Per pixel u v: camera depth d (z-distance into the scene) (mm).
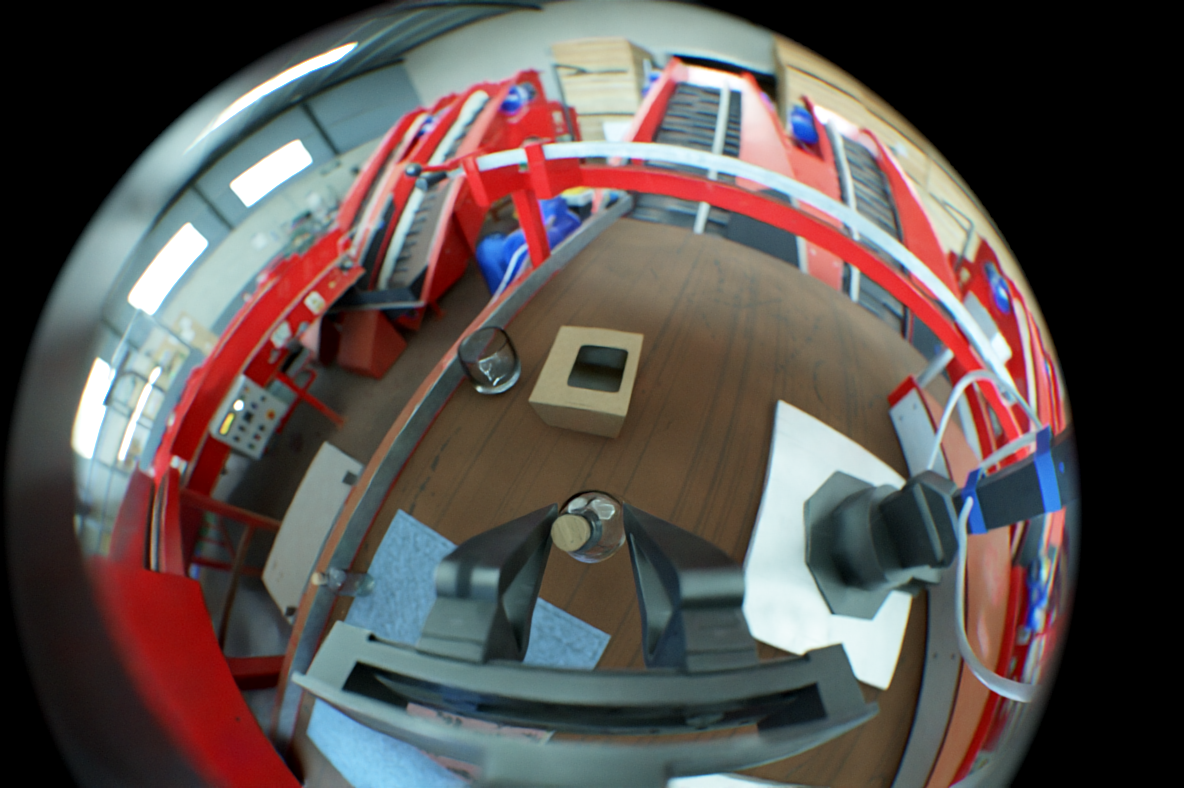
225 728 166
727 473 339
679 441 364
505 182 268
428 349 1821
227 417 910
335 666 61
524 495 388
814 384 337
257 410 1066
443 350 1777
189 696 150
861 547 202
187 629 228
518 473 399
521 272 555
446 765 301
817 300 377
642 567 113
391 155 1272
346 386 1957
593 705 54
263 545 1738
